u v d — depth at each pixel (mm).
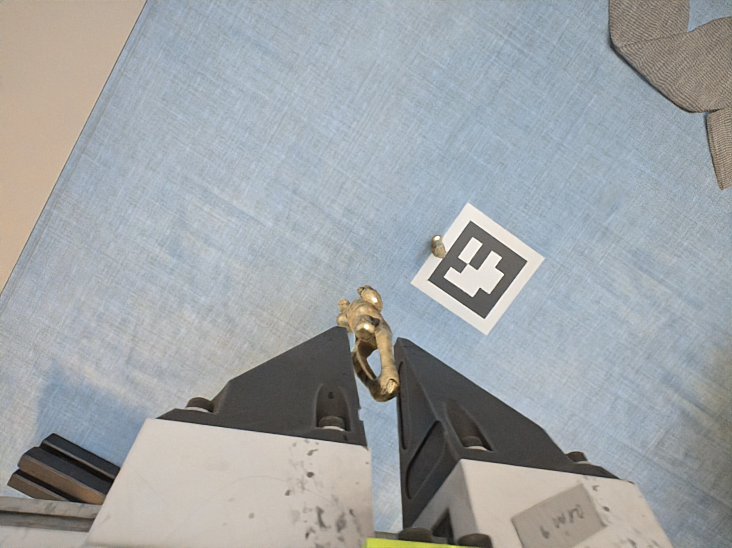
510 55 368
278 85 369
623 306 407
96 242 388
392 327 406
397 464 430
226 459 67
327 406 94
